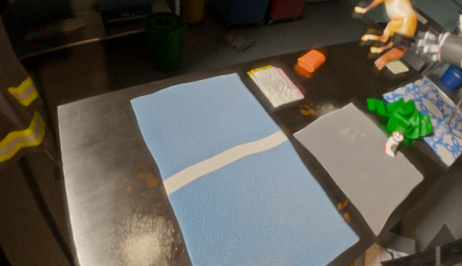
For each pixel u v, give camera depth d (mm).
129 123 604
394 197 597
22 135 631
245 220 501
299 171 596
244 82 773
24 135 633
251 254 461
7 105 535
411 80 980
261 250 469
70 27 1800
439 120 844
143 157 553
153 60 1920
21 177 1255
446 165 705
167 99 668
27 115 620
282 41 2604
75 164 512
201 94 703
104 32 1855
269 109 717
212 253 450
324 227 518
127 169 528
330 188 586
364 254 884
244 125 658
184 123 628
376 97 850
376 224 543
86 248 416
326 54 966
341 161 642
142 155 556
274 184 564
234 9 2303
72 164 510
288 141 648
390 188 614
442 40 361
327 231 514
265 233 491
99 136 566
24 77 550
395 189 614
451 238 1463
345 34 3009
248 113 688
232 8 2285
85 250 413
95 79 1821
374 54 1051
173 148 577
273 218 513
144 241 445
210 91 717
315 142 667
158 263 426
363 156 666
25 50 1596
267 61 864
